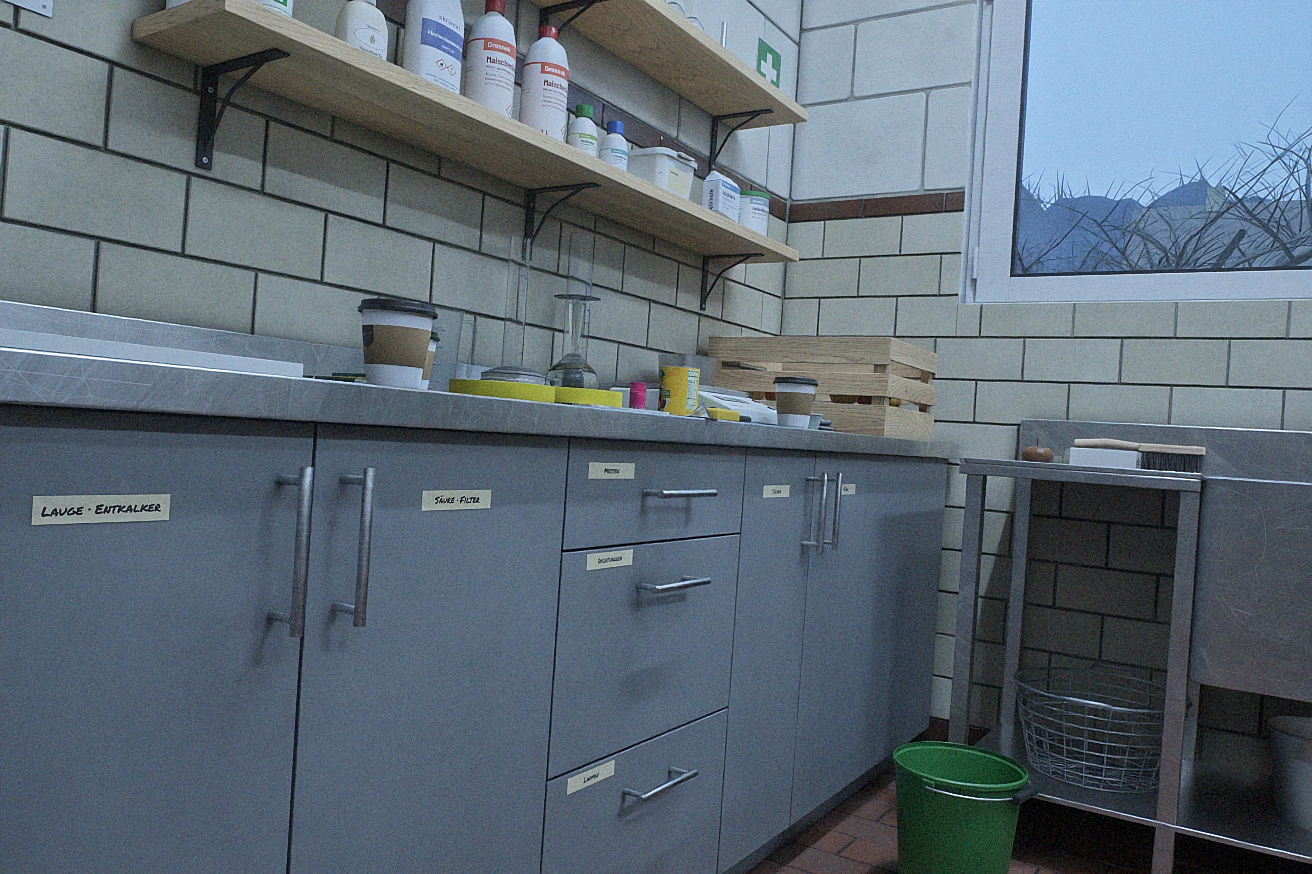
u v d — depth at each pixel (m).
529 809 1.246
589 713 1.345
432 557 1.079
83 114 1.268
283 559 0.916
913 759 1.990
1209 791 2.095
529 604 1.224
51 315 1.230
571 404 1.316
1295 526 1.774
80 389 0.727
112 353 0.817
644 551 1.438
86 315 1.266
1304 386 2.280
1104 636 2.501
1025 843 2.185
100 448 0.767
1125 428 2.454
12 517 0.715
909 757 1.984
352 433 0.976
